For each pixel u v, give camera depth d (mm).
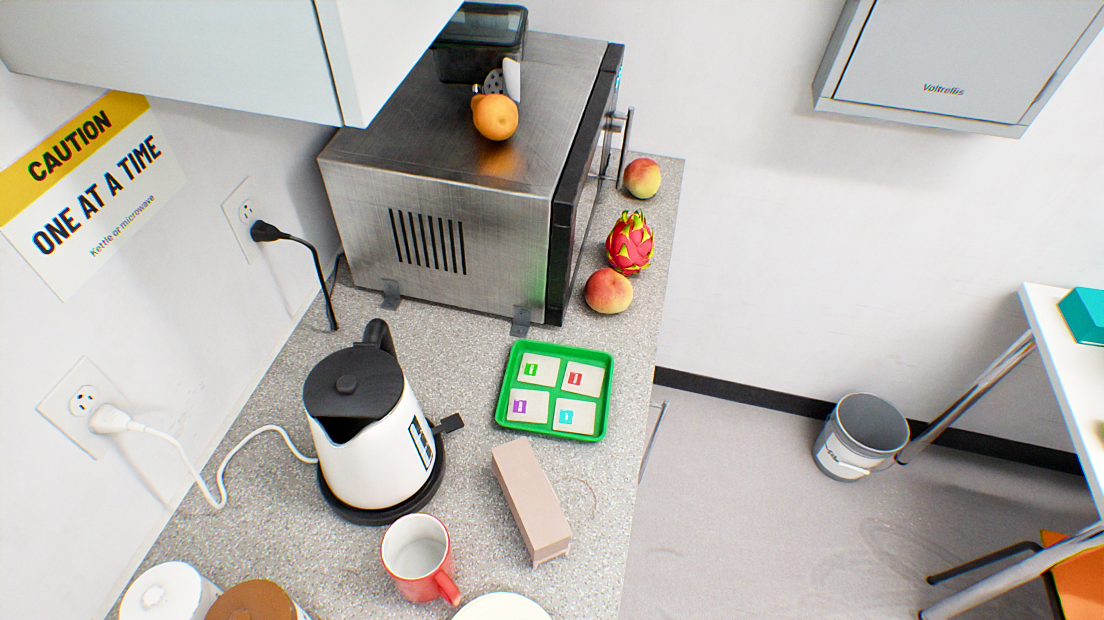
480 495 856
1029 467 1899
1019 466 1900
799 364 1824
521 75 1045
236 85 470
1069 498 1835
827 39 1130
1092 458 1101
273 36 429
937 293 1503
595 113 975
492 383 978
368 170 873
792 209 1424
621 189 1309
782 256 1535
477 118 875
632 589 1640
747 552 1710
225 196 820
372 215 942
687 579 1660
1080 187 1220
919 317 1574
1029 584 1669
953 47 1000
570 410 937
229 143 807
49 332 606
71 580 697
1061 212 1269
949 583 1667
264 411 936
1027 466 1901
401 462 761
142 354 733
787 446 1929
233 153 818
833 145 1281
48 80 554
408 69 527
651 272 1148
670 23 1177
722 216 1488
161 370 769
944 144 1222
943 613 1521
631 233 1063
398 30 493
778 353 1810
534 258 926
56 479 650
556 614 757
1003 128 1080
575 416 931
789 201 1410
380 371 721
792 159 1328
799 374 1858
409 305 1082
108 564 748
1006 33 967
